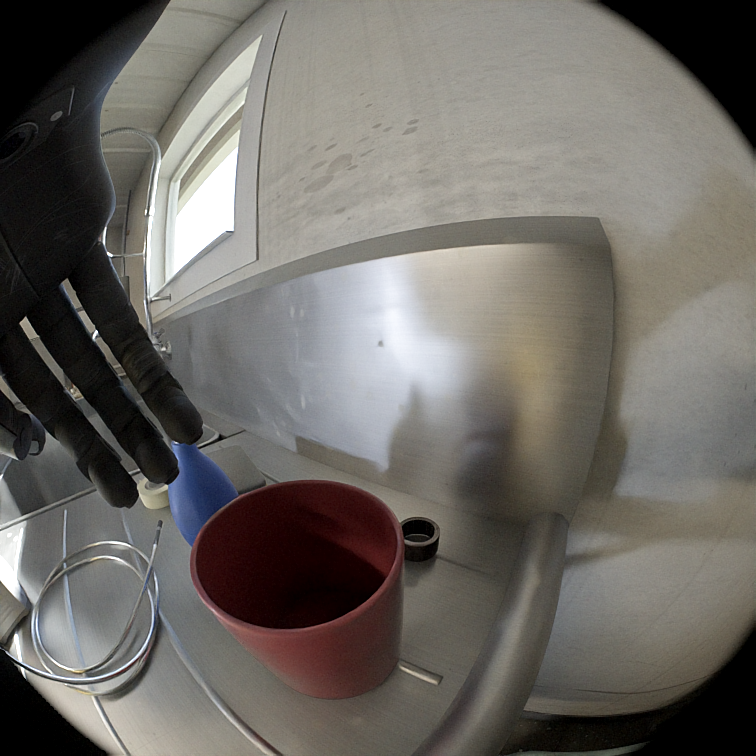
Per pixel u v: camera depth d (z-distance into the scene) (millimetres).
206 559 81
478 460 209
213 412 519
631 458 167
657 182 90
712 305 92
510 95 131
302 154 286
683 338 120
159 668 66
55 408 50
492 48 104
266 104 294
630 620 159
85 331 59
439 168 203
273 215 345
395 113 200
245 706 62
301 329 291
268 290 310
